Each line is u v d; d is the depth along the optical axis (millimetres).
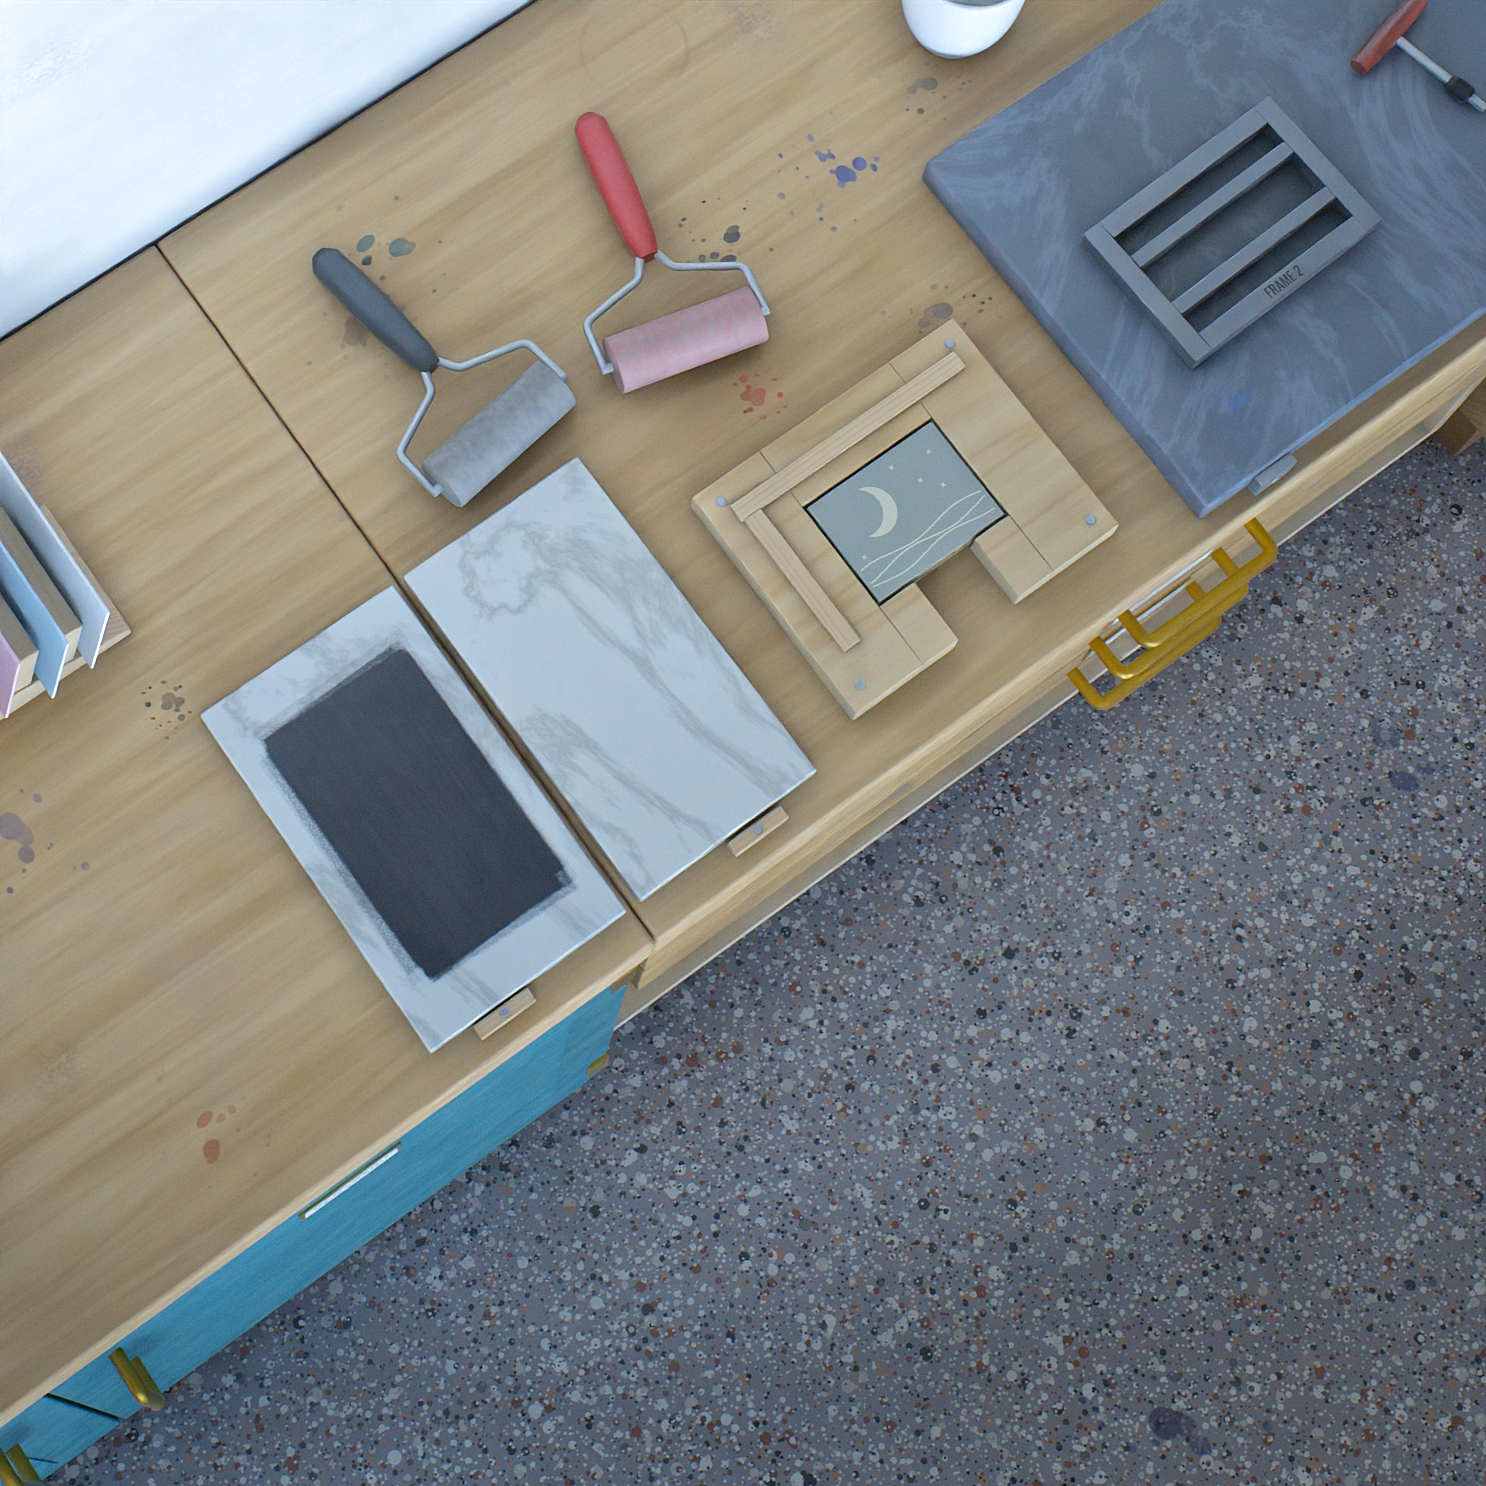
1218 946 2791
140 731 2077
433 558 2111
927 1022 2762
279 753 2061
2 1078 1995
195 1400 2638
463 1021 2001
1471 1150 2732
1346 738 2861
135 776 2066
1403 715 2869
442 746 2064
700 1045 2751
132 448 2147
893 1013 2764
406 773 2058
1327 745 2858
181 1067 1999
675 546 2129
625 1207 2701
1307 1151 2729
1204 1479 2631
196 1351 2432
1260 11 2250
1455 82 2218
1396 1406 2655
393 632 2092
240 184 2220
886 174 2231
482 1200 2701
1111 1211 2708
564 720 2073
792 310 2192
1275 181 2202
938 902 2800
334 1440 2629
